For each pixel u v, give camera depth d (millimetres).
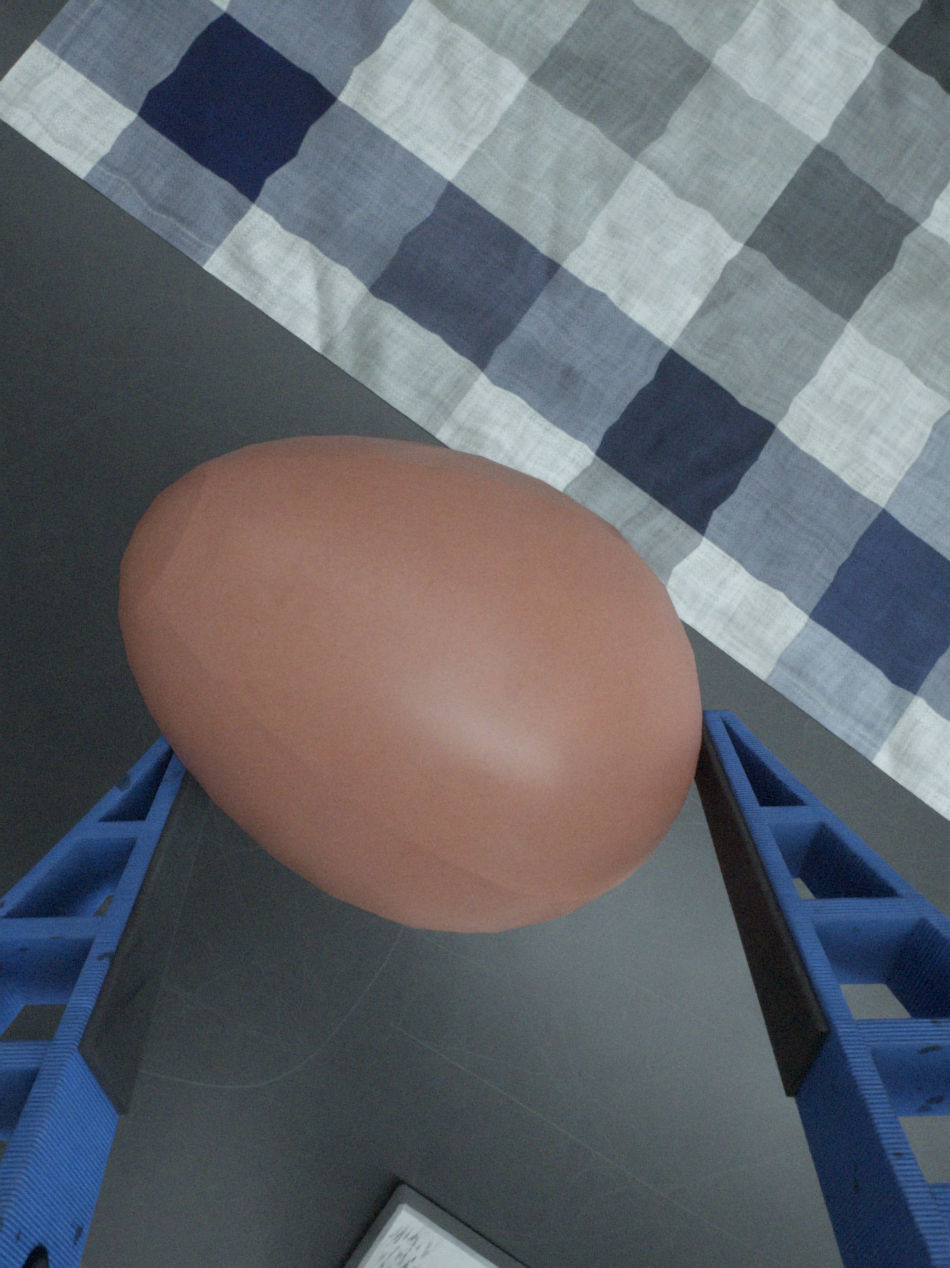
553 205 318
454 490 85
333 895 96
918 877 319
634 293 319
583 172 320
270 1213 290
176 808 99
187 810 102
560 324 316
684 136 324
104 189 302
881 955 89
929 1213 62
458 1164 297
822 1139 77
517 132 318
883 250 330
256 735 79
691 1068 307
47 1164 68
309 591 76
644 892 308
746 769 108
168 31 307
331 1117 294
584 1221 300
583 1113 302
